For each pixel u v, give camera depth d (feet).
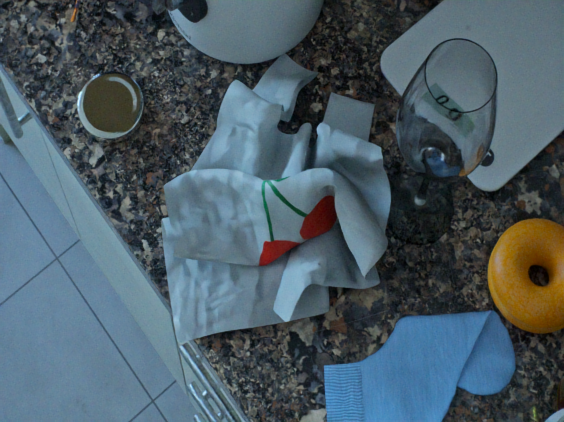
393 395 3.051
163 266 3.179
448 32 3.418
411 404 3.040
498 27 3.429
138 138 3.324
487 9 3.451
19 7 3.476
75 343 6.059
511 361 3.099
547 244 3.101
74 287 6.175
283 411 3.038
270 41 3.300
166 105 3.366
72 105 3.357
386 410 3.036
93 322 6.105
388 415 3.028
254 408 3.038
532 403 3.065
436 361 3.086
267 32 3.255
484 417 3.047
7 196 6.360
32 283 6.176
